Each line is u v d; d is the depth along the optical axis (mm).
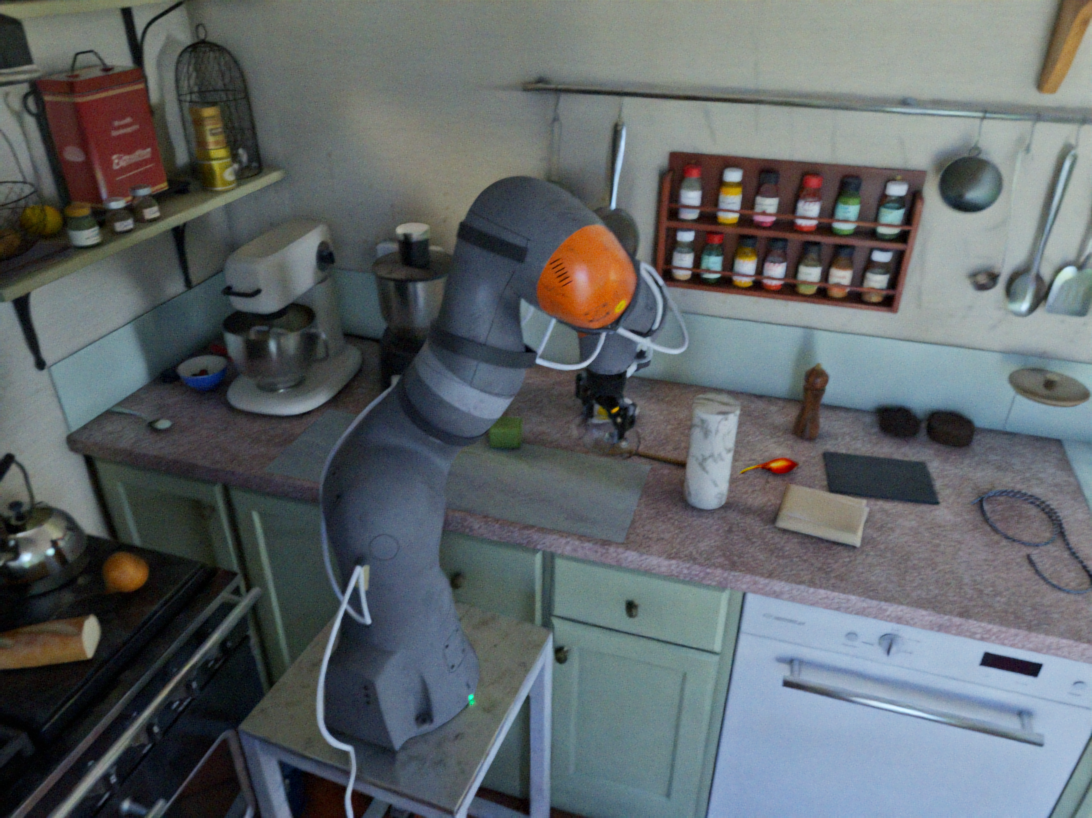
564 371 2030
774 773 1672
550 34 1687
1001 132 1533
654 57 1649
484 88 1782
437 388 1031
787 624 1470
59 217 1549
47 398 1708
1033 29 1442
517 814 1743
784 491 1605
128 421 1818
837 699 1448
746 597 1469
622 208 1820
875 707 1429
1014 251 1625
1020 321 1686
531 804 1665
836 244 1712
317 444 1740
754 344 1877
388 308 1803
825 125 1616
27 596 1269
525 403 1894
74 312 1738
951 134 1559
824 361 1847
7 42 969
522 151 1825
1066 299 1639
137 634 1219
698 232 1786
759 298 1827
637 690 1655
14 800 1015
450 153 1878
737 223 1717
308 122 1947
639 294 1245
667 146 1726
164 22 1847
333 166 1984
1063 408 1739
